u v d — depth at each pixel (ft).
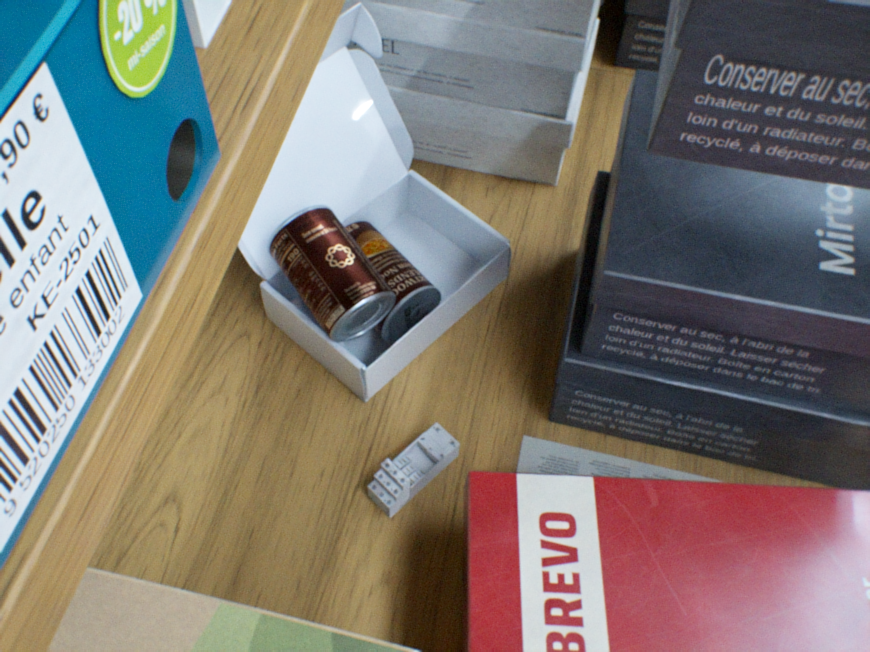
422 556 2.673
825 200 2.369
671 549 2.274
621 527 2.300
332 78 2.997
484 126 3.290
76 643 1.396
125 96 0.629
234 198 0.848
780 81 1.655
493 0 2.855
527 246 3.323
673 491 2.355
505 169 3.470
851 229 2.317
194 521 2.721
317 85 2.968
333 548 2.681
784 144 1.770
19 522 0.622
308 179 2.995
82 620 1.413
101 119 0.604
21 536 0.634
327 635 1.403
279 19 0.938
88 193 0.603
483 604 2.185
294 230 2.773
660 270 2.231
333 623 2.565
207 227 0.796
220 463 2.824
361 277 2.722
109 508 0.723
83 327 0.637
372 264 2.951
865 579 2.248
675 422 2.728
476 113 3.252
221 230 0.832
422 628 2.562
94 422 0.681
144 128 0.666
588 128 3.662
